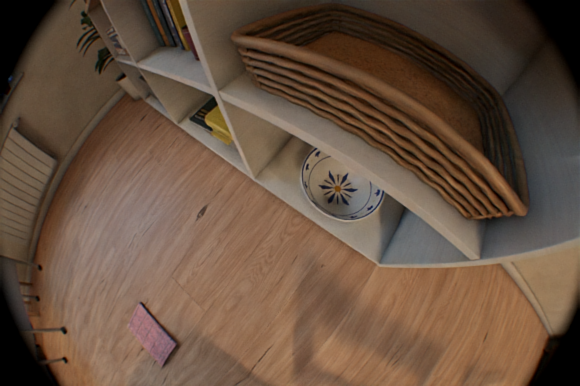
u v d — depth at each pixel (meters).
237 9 0.158
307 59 0.140
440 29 0.188
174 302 0.490
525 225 0.091
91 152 0.747
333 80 0.154
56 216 0.567
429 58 0.238
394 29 0.261
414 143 0.153
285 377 0.407
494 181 0.097
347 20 0.277
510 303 0.401
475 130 0.204
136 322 0.426
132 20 0.223
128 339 0.398
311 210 0.537
